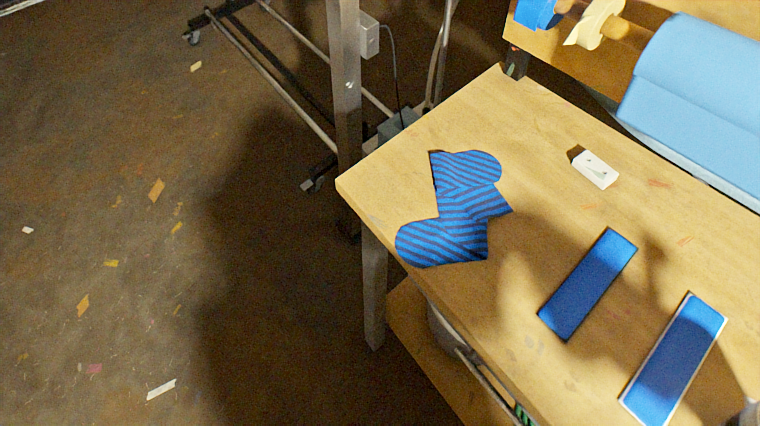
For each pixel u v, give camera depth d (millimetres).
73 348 1509
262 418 1322
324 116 2030
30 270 1729
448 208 854
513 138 964
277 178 1946
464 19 2661
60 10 3140
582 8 767
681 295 710
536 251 782
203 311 1562
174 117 2273
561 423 607
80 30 2933
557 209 836
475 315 715
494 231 815
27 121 2343
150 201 1915
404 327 1301
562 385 638
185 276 1660
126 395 1395
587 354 663
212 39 2734
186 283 1640
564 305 711
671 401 611
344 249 1684
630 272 742
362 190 902
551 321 696
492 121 1004
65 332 1549
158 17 2966
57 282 1685
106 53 2723
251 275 1641
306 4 2927
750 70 583
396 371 1381
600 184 854
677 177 862
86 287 1661
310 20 2791
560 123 983
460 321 711
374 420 1296
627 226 800
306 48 2591
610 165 894
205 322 1535
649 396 617
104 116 2322
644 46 699
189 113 2285
